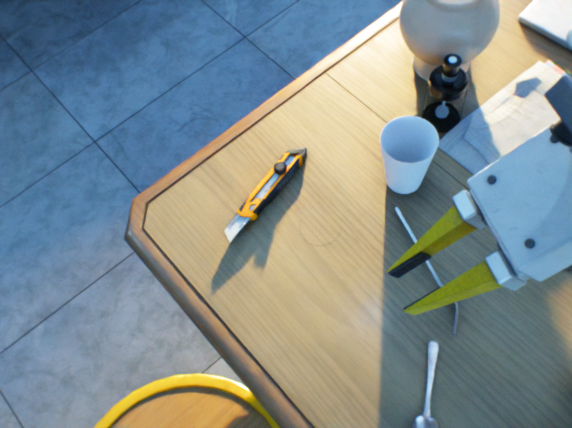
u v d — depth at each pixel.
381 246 0.880
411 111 0.980
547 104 0.947
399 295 0.844
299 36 2.081
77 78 2.085
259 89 1.994
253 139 0.983
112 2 2.235
